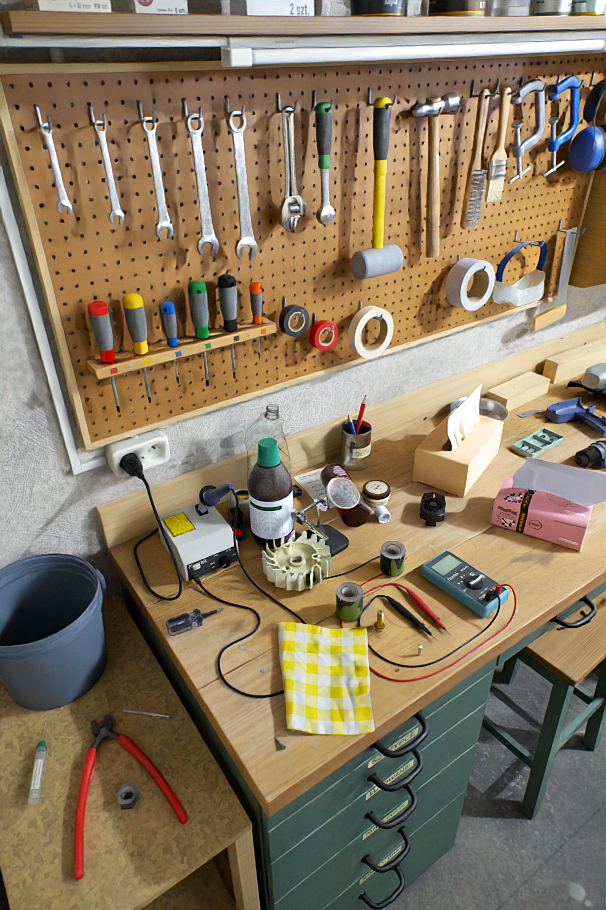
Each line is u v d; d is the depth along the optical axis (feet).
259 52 2.791
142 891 2.834
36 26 2.213
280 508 3.952
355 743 2.984
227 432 4.407
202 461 4.396
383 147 3.771
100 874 2.896
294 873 3.496
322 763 2.889
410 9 3.756
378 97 3.677
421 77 3.914
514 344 5.938
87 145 3.012
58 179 2.909
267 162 3.663
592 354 6.226
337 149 3.799
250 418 4.471
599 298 6.427
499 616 3.615
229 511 4.366
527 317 5.859
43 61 2.838
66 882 2.873
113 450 3.817
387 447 5.185
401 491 4.659
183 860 2.935
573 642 4.829
